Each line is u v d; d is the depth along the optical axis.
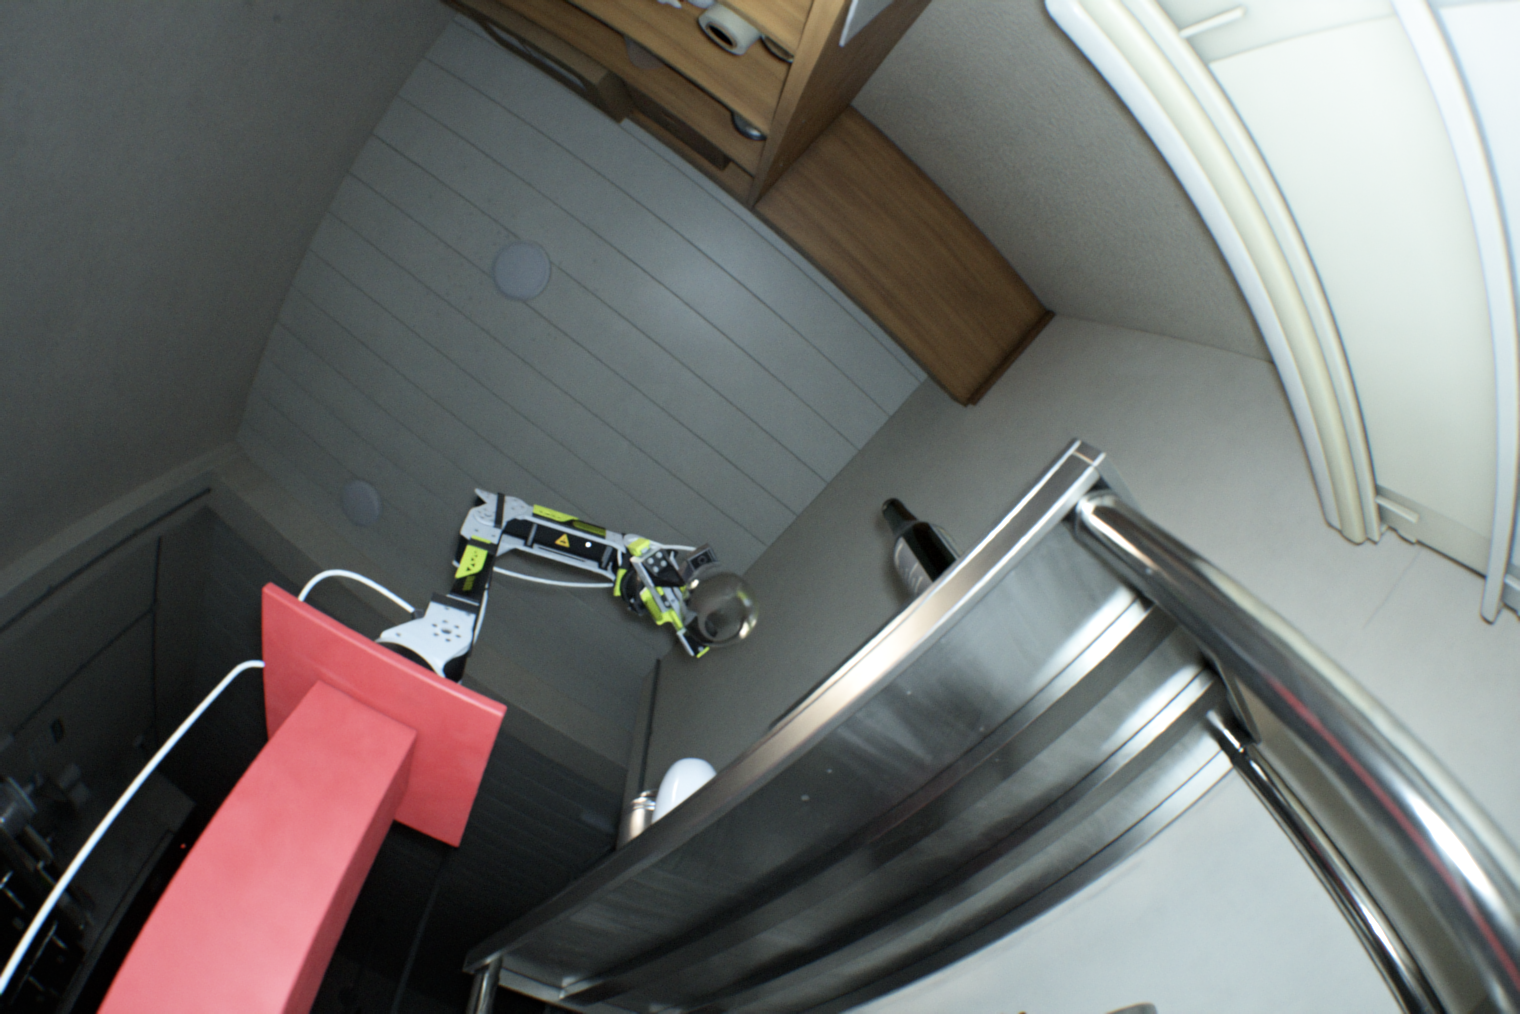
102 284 0.887
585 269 2.052
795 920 0.579
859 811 0.488
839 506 2.223
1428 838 0.070
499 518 0.759
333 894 0.249
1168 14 0.206
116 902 1.296
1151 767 0.506
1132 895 0.561
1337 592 0.525
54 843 1.111
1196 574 0.228
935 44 0.875
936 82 1.014
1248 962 0.359
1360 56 0.106
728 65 0.770
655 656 2.801
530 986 0.658
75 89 0.399
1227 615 0.200
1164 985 0.430
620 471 2.401
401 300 2.040
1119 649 0.399
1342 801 0.378
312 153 1.489
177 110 0.773
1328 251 0.245
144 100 0.637
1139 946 0.499
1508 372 0.118
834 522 2.171
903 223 1.592
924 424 2.039
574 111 1.782
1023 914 0.599
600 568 0.887
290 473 2.319
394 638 0.470
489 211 1.925
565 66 1.078
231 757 3.239
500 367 2.192
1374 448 0.328
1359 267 0.224
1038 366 1.604
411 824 0.454
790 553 2.333
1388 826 0.090
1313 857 0.314
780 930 0.590
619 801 3.272
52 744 1.257
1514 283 0.088
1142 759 0.467
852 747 0.450
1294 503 0.659
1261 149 0.236
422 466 2.348
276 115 1.171
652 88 1.082
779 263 2.074
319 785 0.304
